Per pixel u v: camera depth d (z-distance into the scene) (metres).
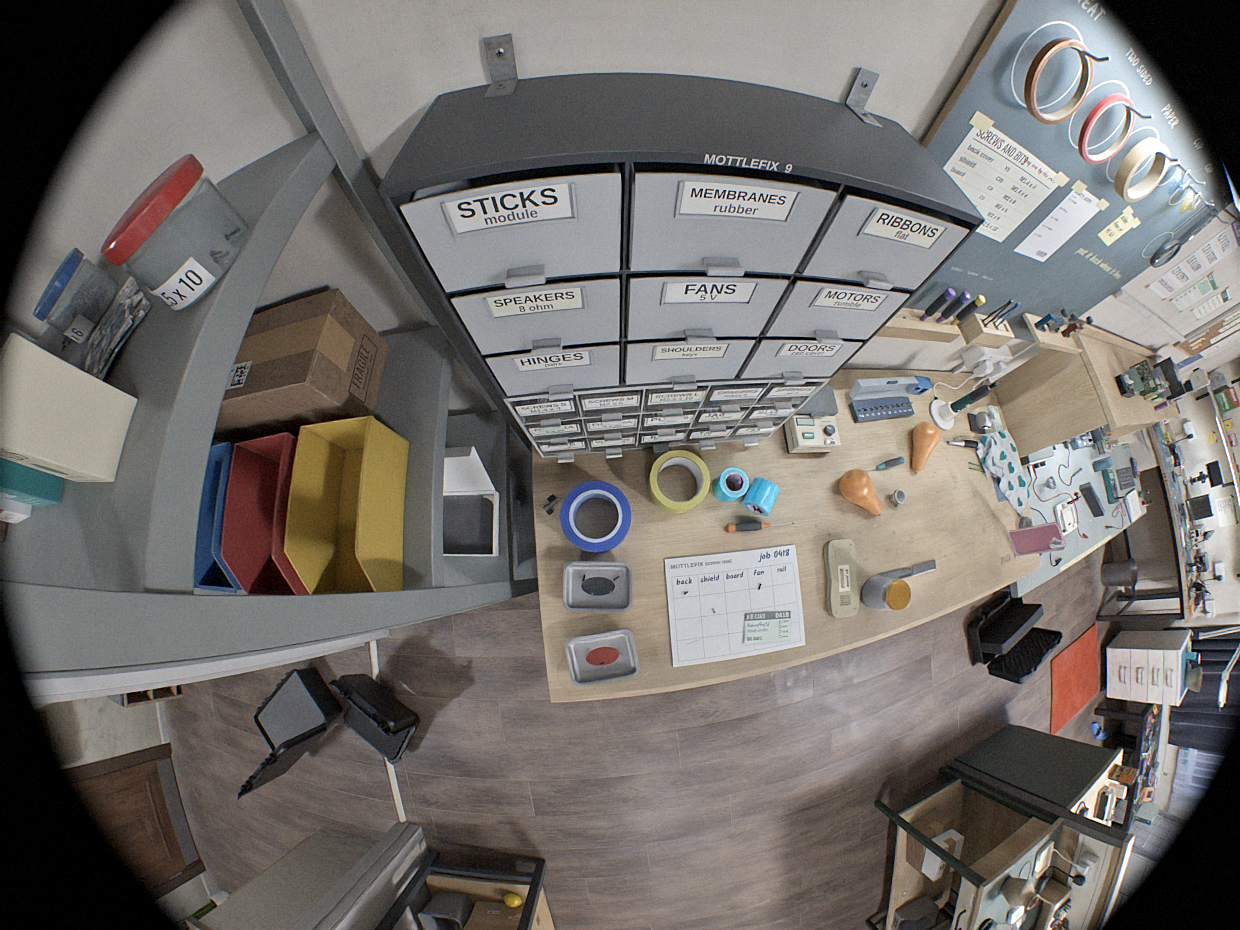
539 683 1.307
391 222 0.277
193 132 0.108
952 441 0.707
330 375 0.317
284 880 0.524
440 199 0.162
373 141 0.209
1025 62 0.109
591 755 1.227
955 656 1.384
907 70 0.171
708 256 0.239
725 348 0.363
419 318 0.459
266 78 0.111
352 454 0.388
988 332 0.496
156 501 0.080
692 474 0.658
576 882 1.015
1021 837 0.542
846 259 0.240
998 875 0.448
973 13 0.098
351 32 0.114
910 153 0.197
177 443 0.093
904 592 0.528
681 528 0.629
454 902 0.785
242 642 0.113
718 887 1.026
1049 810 0.560
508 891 0.879
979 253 0.364
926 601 0.606
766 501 0.598
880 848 1.065
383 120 0.194
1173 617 0.801
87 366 0.091
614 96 0.181
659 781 1.203
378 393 0.416
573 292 0.262
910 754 1.232
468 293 0.279
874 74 0.181
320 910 0.418
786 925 0.927
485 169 0.153
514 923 0.745
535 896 0.815
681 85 0.195
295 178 0.146
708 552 0.619
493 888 0.877
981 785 0.925
